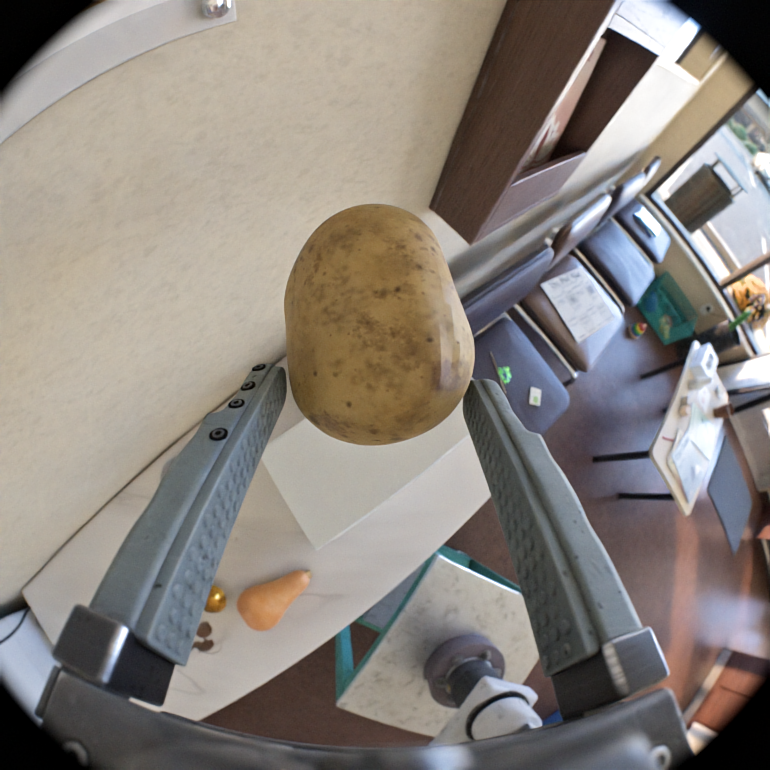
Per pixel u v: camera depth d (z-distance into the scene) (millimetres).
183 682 338
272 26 97
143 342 239
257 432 90
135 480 417
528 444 83
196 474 63
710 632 1274
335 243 99
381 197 321
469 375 103
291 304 115
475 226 370
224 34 88
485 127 256
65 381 188
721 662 1158
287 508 447
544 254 720
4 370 128
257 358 444
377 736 972
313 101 162
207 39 85
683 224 2156
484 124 254
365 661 520
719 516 1512
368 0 106
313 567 430
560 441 1459
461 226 389
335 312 98
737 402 1413
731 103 649
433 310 95
